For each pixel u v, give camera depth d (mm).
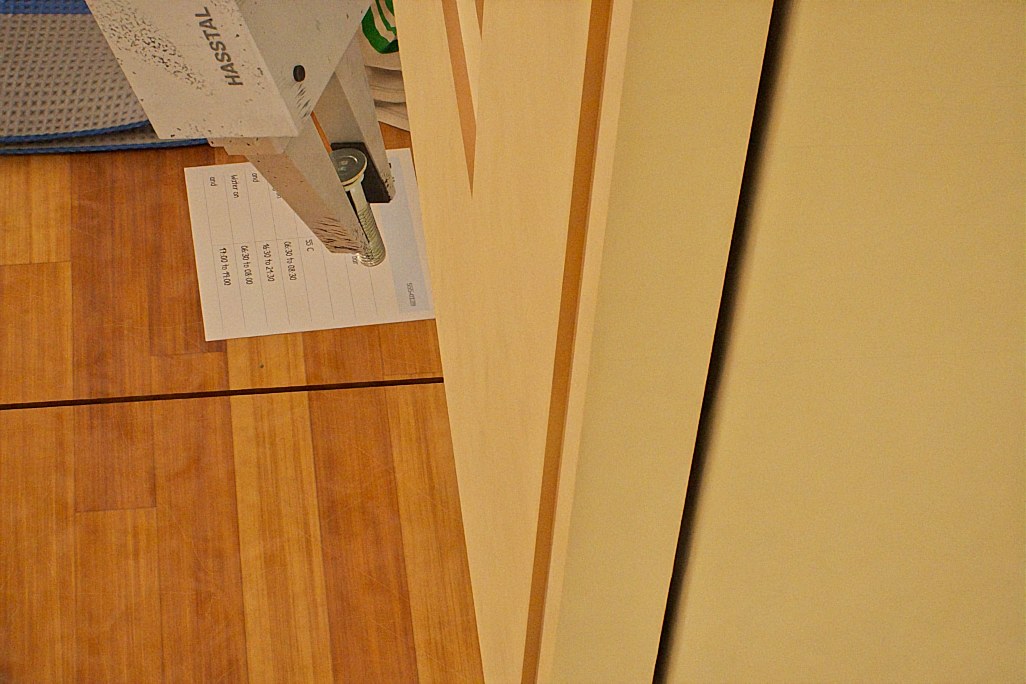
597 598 352
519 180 348
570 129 297
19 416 1304
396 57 1483
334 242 984
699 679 370
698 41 270
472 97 421
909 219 295
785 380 316
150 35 880
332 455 1298
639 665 368
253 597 1239
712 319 307
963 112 282
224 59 877
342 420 1313
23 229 1388
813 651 368
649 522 339
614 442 324
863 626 364
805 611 359
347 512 1275
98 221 1395
